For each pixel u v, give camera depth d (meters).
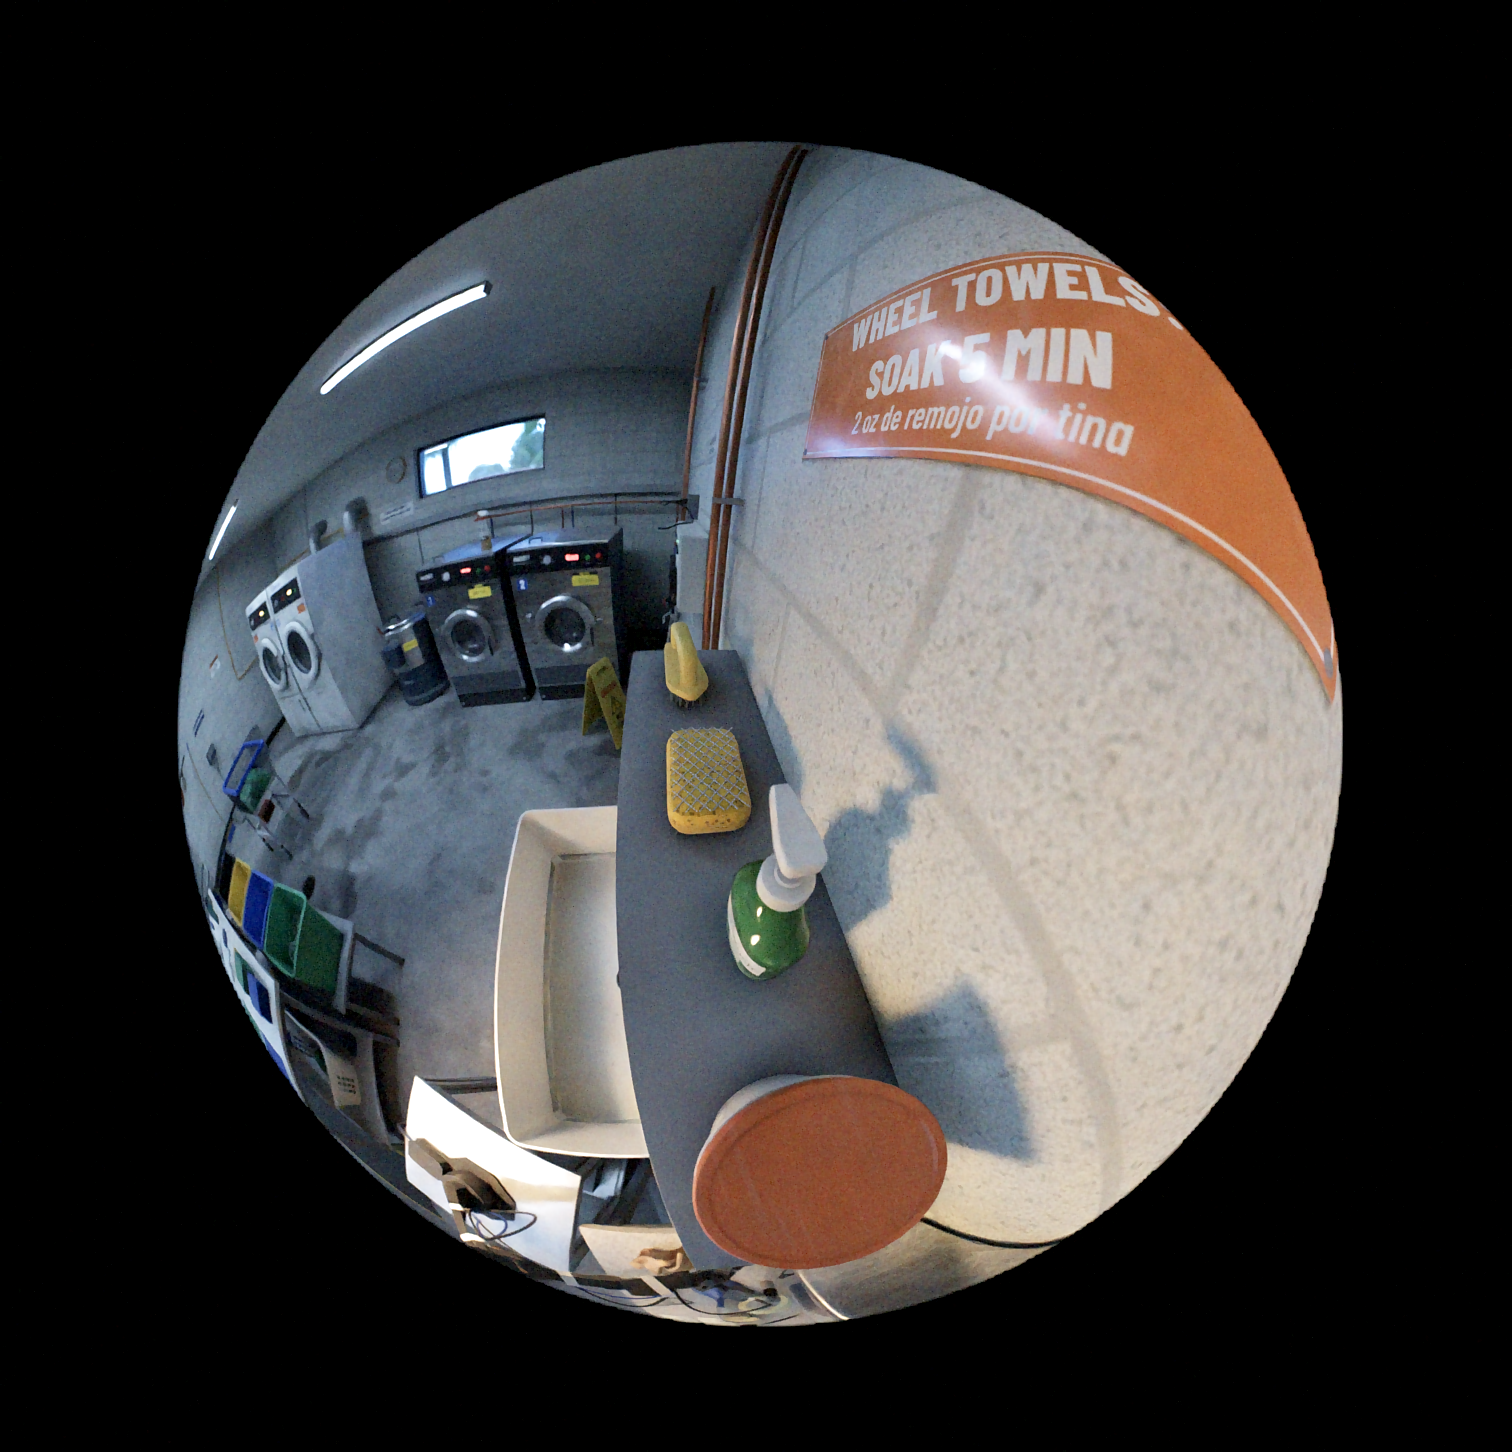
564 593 2.040
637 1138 0.359
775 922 0.173
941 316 0.072
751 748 0.427
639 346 1.313
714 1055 0.174
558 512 2.435
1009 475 0.091
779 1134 0.081
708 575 0.601
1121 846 0.066
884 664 0.203
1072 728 0.089
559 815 0.892
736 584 0.608
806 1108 0.092
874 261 0.077
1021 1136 0.051
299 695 1.177
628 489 2.454
